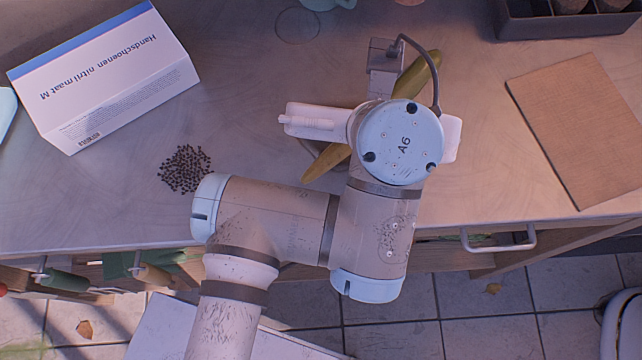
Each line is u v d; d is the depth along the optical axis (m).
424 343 1.355
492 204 0.598
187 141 0.621
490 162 0.618
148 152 0.615
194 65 0.660
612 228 0.737
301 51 0.671
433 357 1.343
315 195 0.366
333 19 0.690
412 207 0.350
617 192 0.602
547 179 0.611
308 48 0.673
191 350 0.328
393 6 0.700
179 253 1.182
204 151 0.617
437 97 0.373
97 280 1.185
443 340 1.360
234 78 0.654
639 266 1.440
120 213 0.587
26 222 0.581
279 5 0.697
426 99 0.648
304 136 0.472
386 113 0.314
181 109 0.637
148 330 0.700
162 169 0.605
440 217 0.591
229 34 0.678
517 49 0.677
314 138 0.473
